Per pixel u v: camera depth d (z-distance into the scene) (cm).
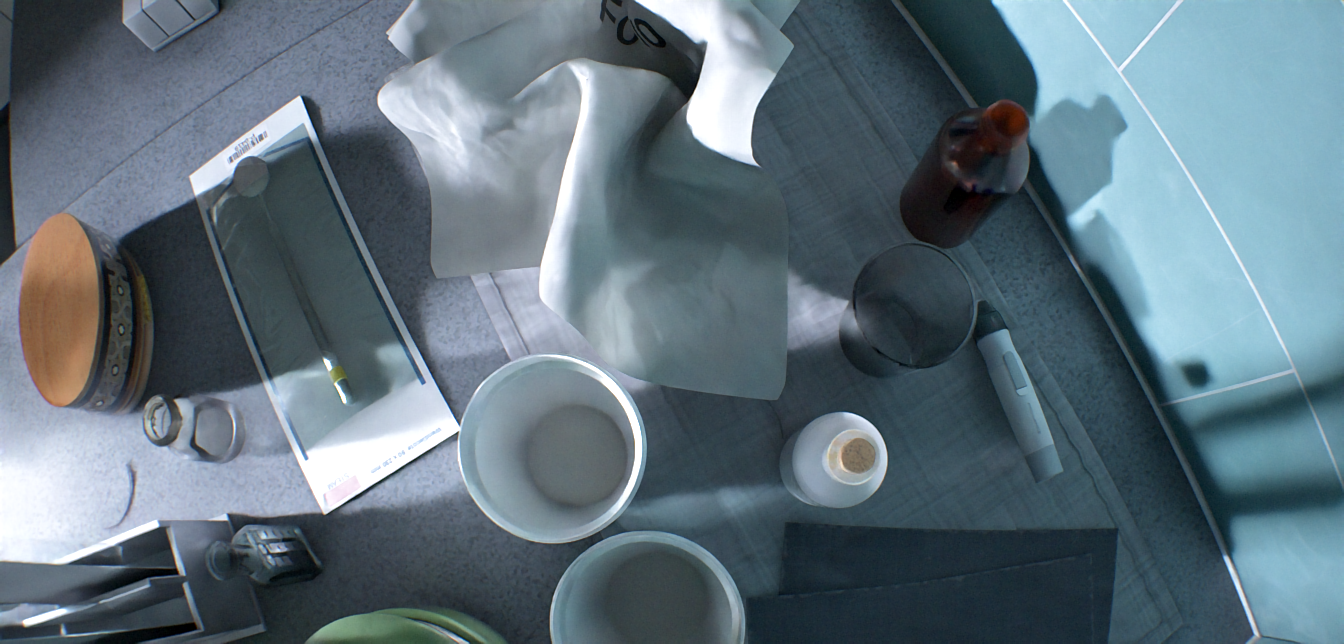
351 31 43.2
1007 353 35.8
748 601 34.8
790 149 40.7
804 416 37.2
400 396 37.5
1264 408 28.4
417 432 37.0
